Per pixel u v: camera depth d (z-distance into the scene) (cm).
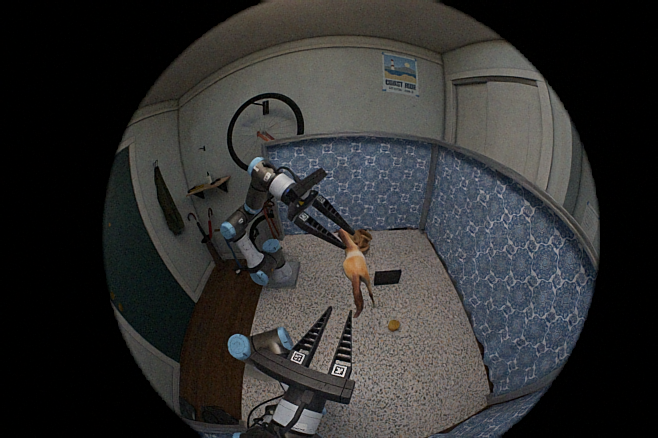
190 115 74.3
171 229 94.3
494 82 37.7
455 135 113.1
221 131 102.0
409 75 89.9
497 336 39.2
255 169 36.2
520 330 26.5
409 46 66.1
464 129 98.0
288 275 82.0
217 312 126.6
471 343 49.2
